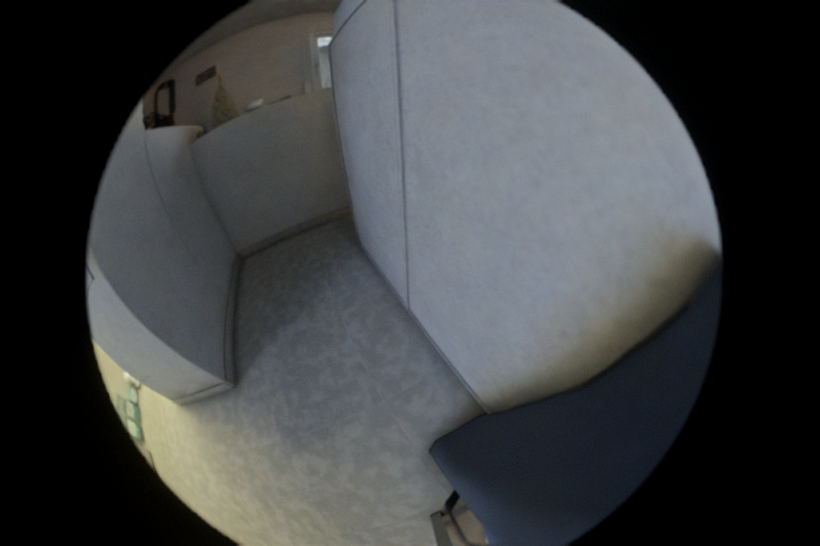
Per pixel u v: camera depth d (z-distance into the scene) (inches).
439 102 9.10
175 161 14.67
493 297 13.47
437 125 10.48
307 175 45.53
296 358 27.75
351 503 11.92
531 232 8.64
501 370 15.61
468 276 15.30
